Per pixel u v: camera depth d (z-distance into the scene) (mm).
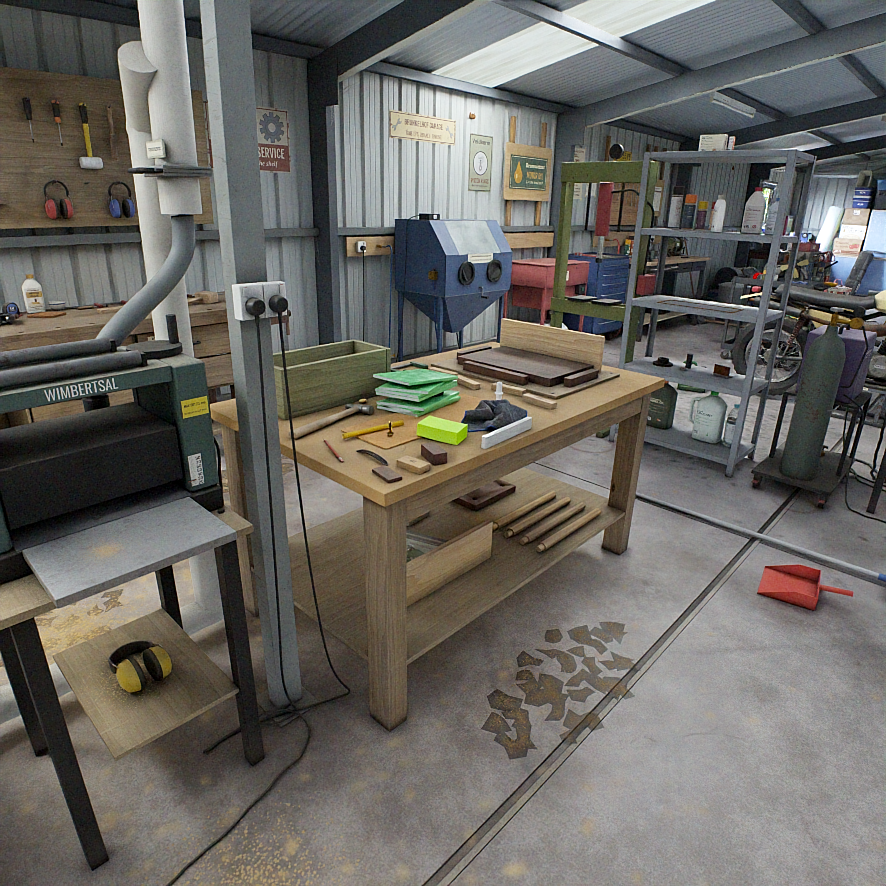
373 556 1560
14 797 1488
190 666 1583
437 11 3149
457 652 2063
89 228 3304
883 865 1370
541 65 4811
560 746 1711
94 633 2092
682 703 1860
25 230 3085
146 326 2972
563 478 3414
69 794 1239
